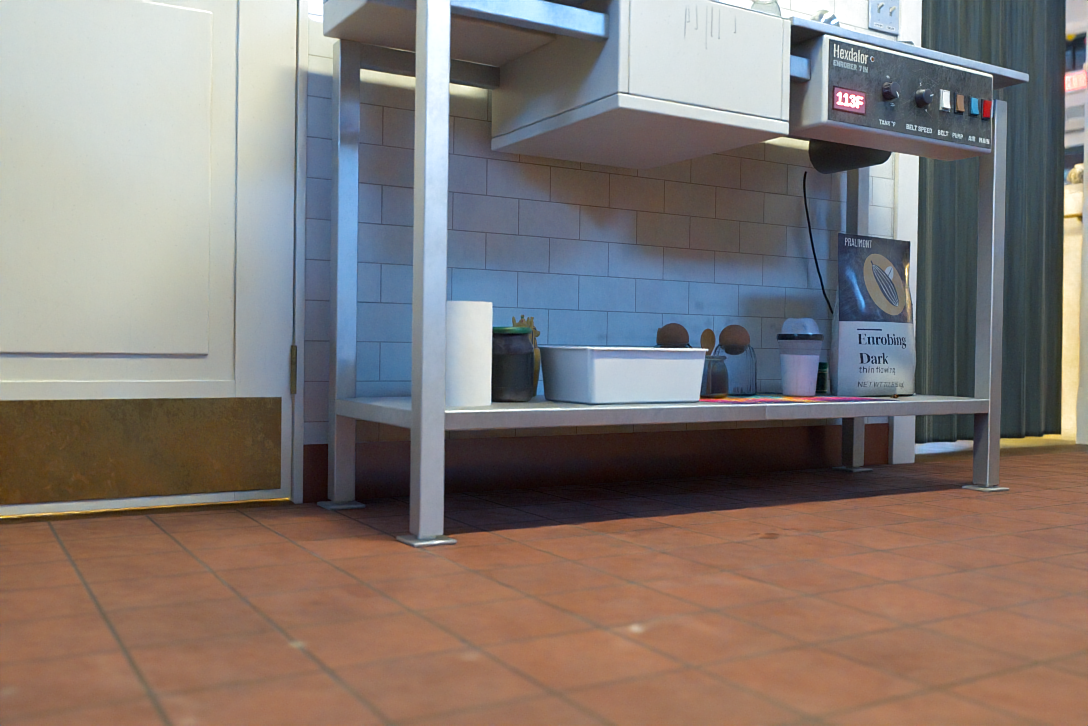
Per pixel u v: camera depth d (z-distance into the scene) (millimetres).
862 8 2631
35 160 1657
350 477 1855
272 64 1851
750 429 2464
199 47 1786
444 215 1524
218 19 1806
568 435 2196
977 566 1421
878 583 1308
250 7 1828
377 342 1967
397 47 1880
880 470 2563
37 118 1657
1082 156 8918
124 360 1739
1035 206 3386
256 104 1837
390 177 1973
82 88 1691
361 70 1938
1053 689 902
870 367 2219
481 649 998
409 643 1015
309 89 1887
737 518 1799
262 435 1854
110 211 1717
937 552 1517
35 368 1668
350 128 1841
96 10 1699
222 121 1814
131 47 1728
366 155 1947
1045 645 1039
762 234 2470
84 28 1690
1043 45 3377
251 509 1817
